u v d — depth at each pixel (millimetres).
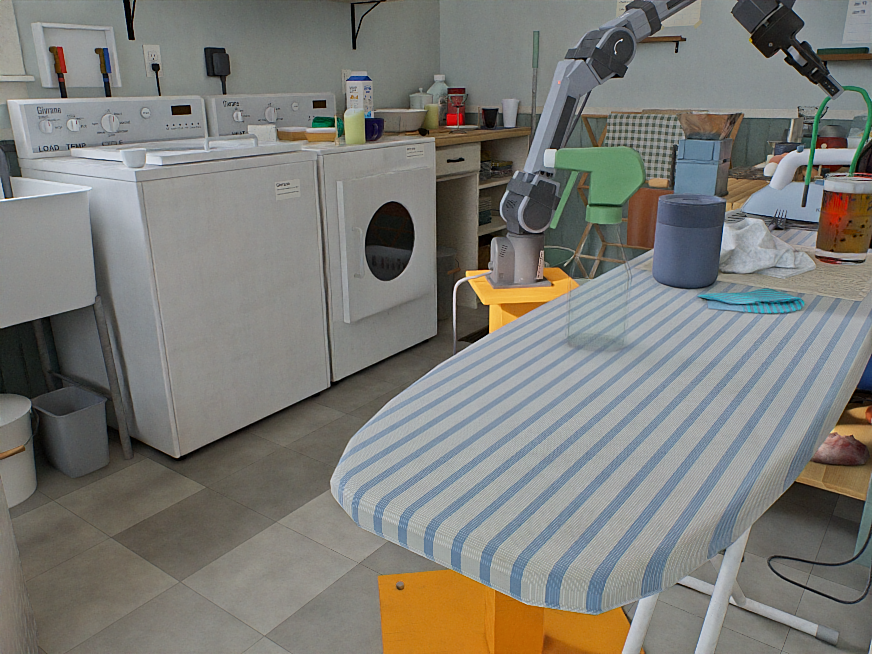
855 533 1878
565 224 3889
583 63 1108
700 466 535
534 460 546
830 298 939
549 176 1166
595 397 653
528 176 1194
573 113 1146
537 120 3822
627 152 699
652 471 529
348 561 1789
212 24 2868
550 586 423
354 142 2692
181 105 2660
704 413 620
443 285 3525
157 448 2279
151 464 2257
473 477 524
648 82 3424
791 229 1369
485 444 571
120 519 1973
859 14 2862
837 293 957
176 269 2098
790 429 590
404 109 3711
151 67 2688
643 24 1136
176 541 1875
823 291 966
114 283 2160
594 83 1126
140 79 2670
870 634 1537
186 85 2826
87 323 2334
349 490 515
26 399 2092
